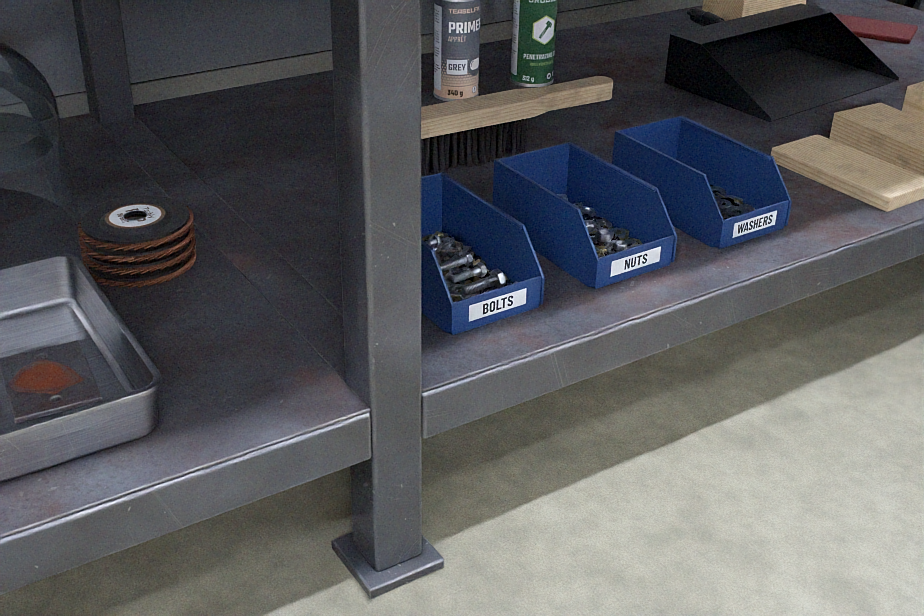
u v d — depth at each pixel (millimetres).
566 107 1402
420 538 1022
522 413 1254
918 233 1264
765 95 1607
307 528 1081
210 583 1014
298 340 1006
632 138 1251
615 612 992
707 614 991
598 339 1035
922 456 1197
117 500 817
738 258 1162
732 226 1172
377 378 903
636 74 1682
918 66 1746
